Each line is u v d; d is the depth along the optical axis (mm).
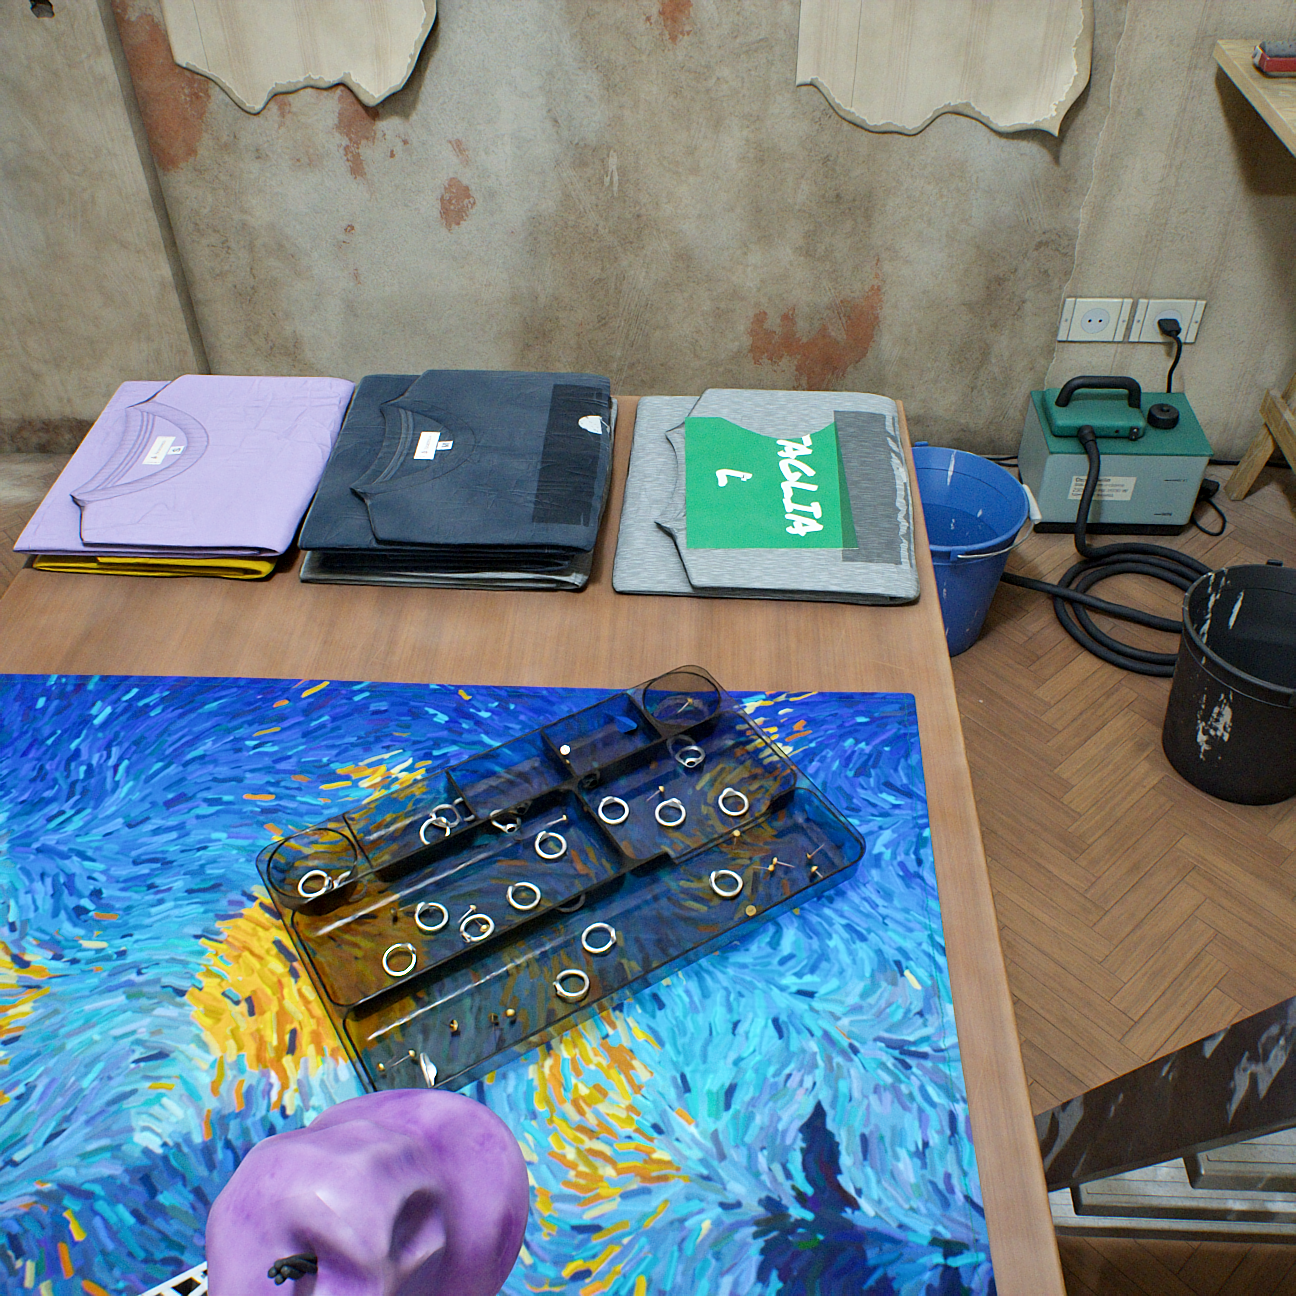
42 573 1133
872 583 1088
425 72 2132
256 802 935
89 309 2391
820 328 2411
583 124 2178
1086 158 2179
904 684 1021
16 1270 693
